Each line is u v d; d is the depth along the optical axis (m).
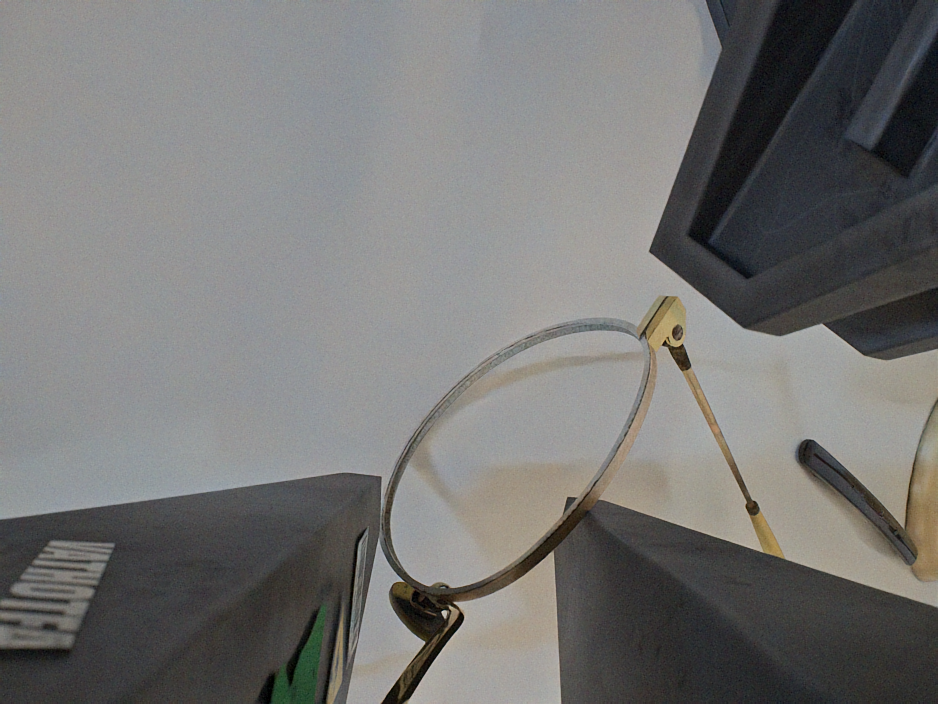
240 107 0.100
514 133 0.129
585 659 0.074
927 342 0.059
